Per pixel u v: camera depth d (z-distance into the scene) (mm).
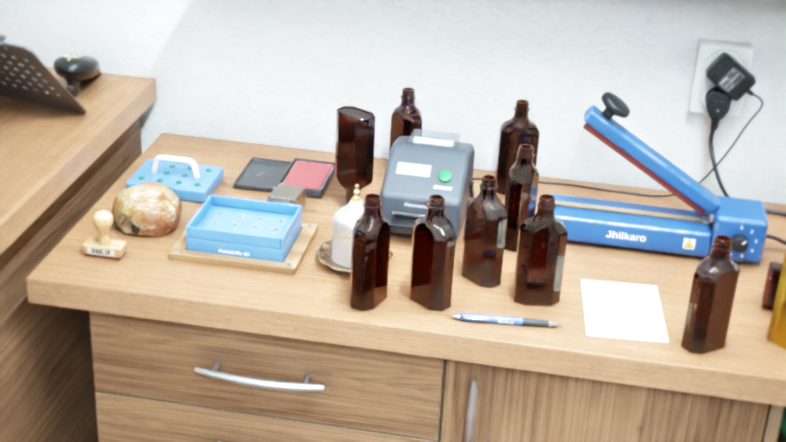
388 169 1794
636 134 1976
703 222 1778
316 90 2042
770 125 1930
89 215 1815
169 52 2059
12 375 1718
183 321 1626
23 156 1753
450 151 1809
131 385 1728
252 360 1672
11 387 1720
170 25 2038
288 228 1707
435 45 1970
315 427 1703
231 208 1791
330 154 2059
